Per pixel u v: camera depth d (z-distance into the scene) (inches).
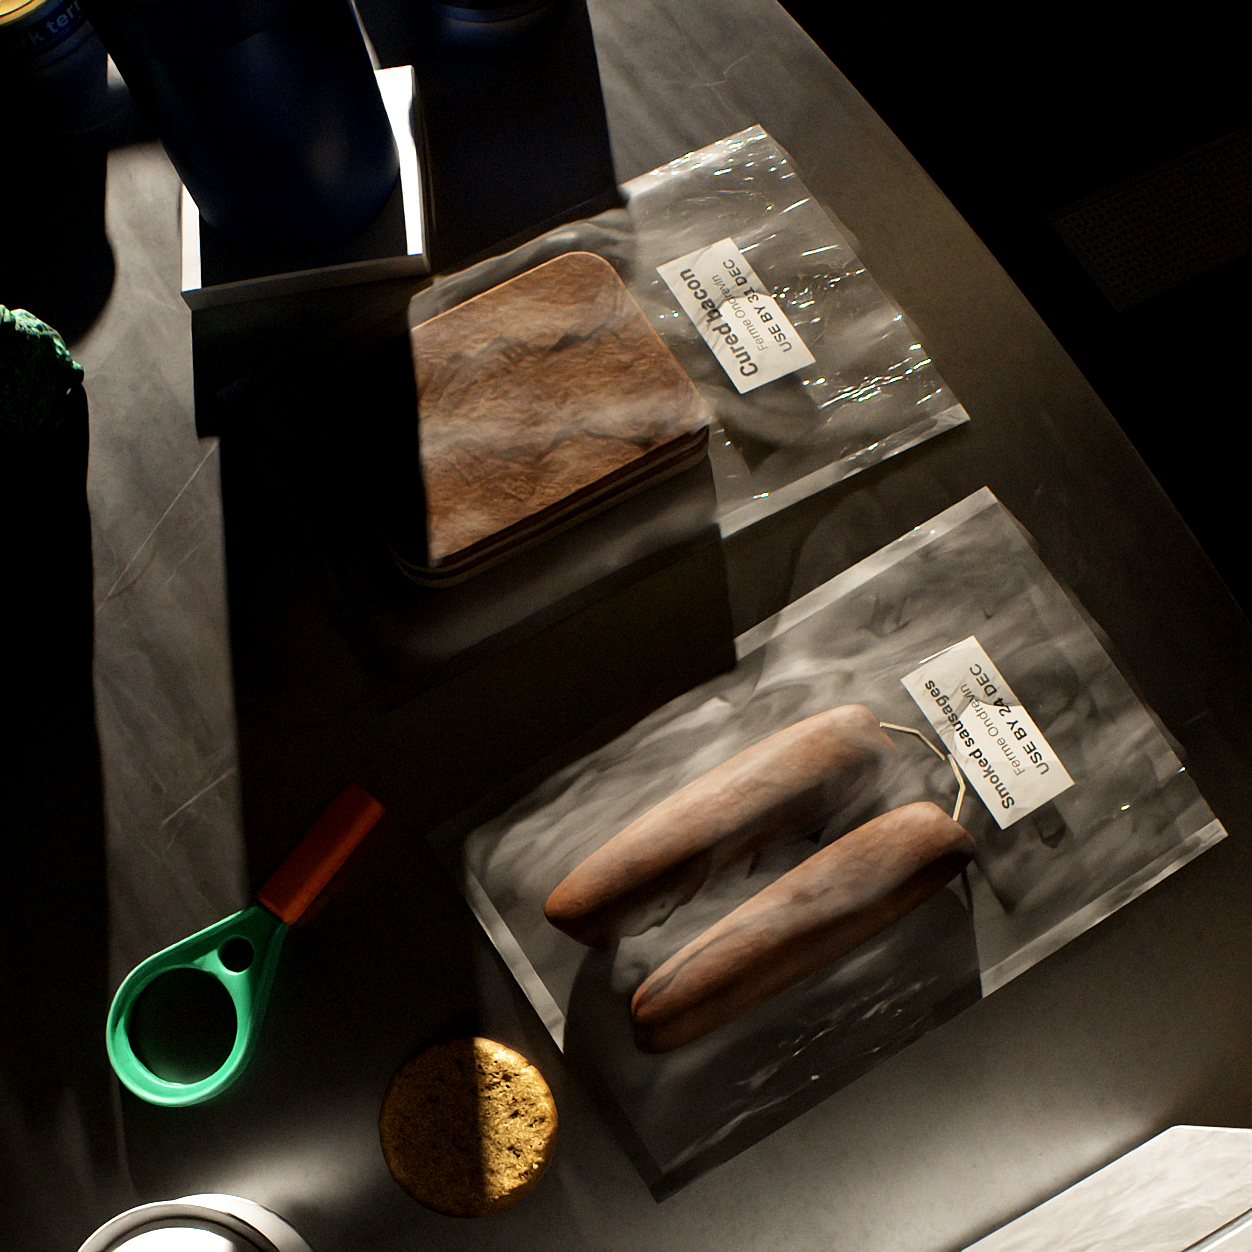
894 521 21.31
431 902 22.33
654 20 21.99
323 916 22.59
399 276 22.48
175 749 23.01
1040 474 20.95
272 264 22.26
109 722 23.20
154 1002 22.99
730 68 21.78
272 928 22.24
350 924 22.52
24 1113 23.30
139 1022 23.02
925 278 21.25
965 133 53.70
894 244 21.33
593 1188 21.88
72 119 23.66
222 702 22.91
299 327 22.85
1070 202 52.99
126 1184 23.01
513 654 22.20
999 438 21.05
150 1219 20.48
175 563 23.09
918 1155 21.14
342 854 22.09
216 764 22.90
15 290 23.71
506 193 22.35
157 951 22.99
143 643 23.14
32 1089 23.29
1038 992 20.89
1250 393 51.79
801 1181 21.40
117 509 23.27
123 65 17.44
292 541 22.78
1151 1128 20.59
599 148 22.11
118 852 23.13
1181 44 52.08
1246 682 20.41
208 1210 20.18
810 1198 21.38
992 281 21.07
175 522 23.10
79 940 23.21
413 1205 22.29
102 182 23.51
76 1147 23.15
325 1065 22.54
